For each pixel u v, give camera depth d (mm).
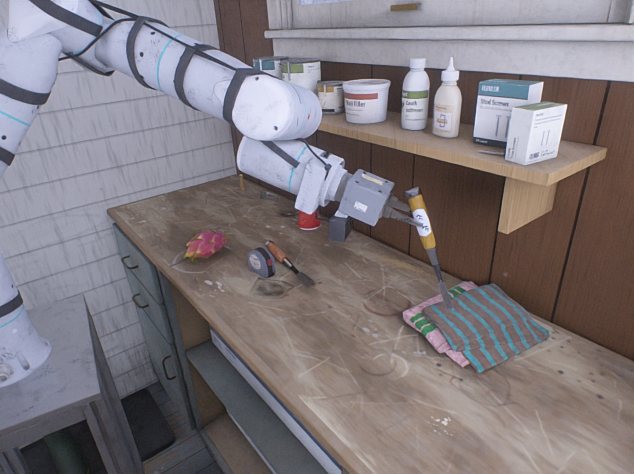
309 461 1130
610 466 649
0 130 718
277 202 1634
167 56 719
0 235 1509
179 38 732
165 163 1772
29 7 684
